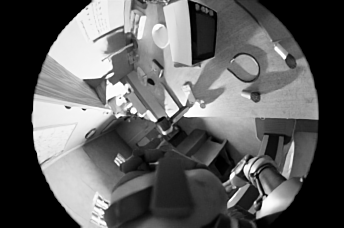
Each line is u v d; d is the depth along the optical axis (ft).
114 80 1.925
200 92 0.849
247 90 0.413
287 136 0.757
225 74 0.482
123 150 8.400
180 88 1.091
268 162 0.264
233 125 3.848
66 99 0.320
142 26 0.523
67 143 1.189
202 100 0.915
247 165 0.506
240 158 4.917
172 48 0.340
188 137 7.816
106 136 6.835
